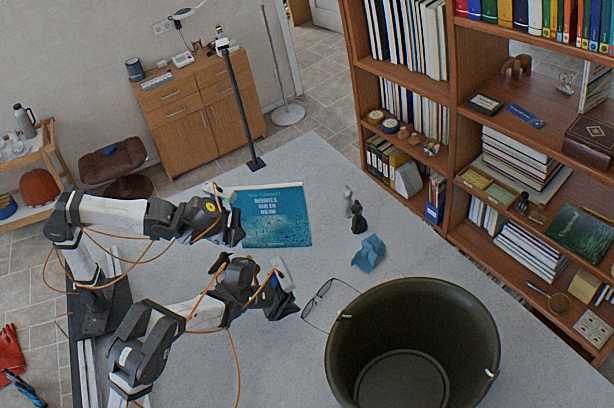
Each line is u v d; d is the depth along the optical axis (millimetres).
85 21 2806
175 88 2624
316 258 935
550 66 1940
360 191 1087
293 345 719
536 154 804
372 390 523
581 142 580
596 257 506
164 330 541
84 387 749
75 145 2947
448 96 1080
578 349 547
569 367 293
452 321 485
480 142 1087
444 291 512
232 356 753
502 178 949
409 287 562
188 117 2676
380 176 1586
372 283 778
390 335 584
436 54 1155
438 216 1203
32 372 1557
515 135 794
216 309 658
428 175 1466
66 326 1815
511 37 763
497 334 368
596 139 546
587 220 612
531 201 812
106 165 2618
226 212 858
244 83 2703
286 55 3108
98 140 2969
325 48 3734
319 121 2757
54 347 1691
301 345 710
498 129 857
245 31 3012
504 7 774
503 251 937
